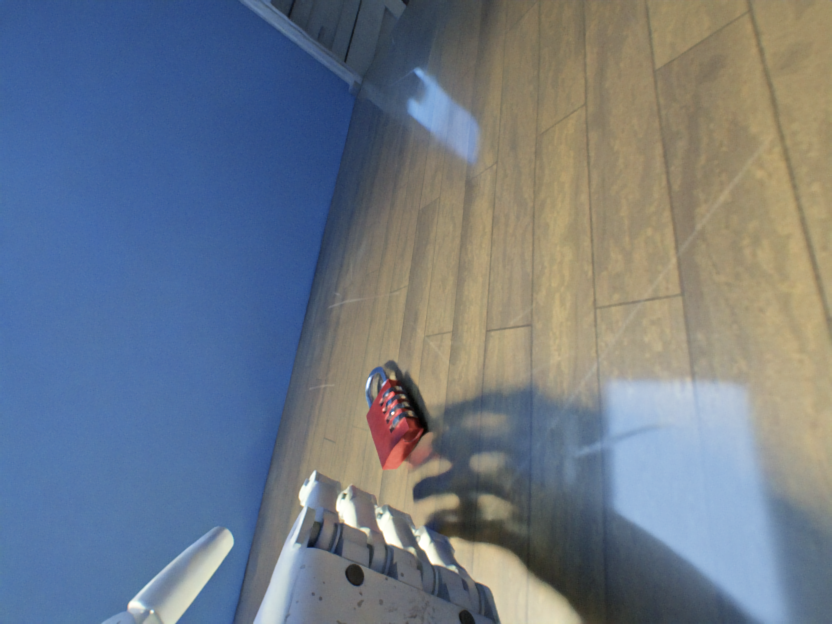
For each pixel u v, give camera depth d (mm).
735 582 85
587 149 160
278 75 544
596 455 120
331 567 87
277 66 546
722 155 113
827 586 74
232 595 399
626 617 101
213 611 385
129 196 395
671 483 101
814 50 101
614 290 131
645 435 110
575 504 122
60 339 341
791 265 93
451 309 214
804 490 80
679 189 122
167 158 426
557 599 118
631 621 100
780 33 109
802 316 88
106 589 334
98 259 369
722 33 124
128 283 382
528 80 213
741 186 107
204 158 454
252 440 438
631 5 162
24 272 332
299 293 510
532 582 127
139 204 400
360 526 119
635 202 134
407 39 461
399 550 110
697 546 93
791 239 94
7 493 304
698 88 126
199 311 422
